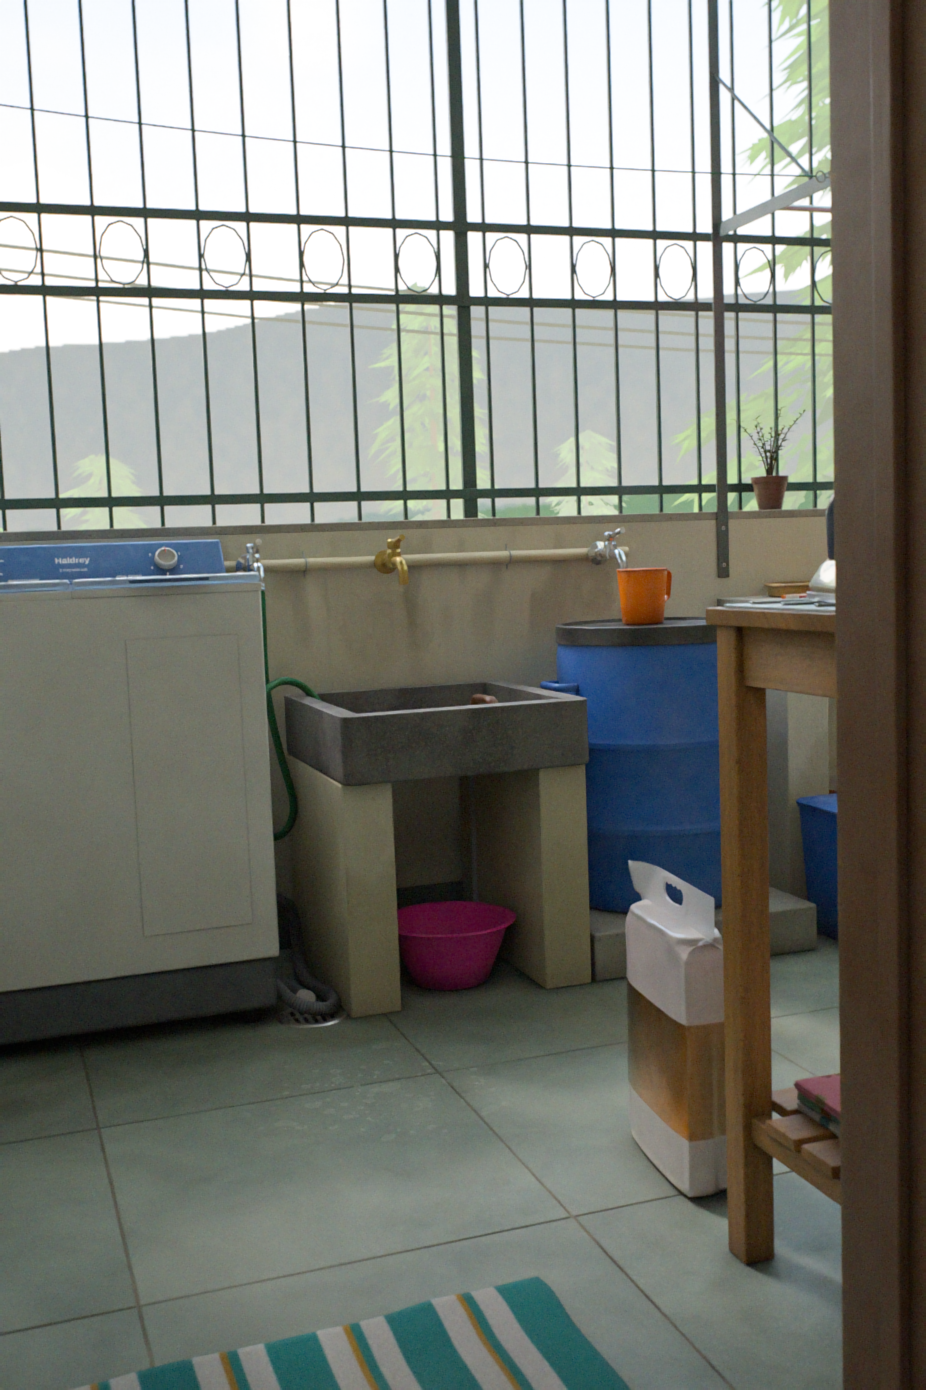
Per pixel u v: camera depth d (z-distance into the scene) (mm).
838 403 1207
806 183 2968
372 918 2632
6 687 2409
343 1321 1589
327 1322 1588
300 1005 2613
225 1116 2193
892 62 1091
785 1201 1839
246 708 2550
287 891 3120
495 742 2653
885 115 1101
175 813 2521
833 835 2985
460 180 3249
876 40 1106
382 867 2630
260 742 2564
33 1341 1571
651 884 2007
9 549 2781
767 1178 1678
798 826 3183
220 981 2582
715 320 3347
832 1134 1577
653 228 3410
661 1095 1904
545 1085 2272
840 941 1259
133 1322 1603
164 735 2503
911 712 1141
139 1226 1838
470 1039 2502
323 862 2770
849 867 1238
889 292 1112
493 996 2740
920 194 1086
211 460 3102
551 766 2697
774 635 1540
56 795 2452
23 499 2973
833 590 1483
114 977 2513
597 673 2900
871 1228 1243
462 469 3311
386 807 2623
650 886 2011
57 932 2471
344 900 2624
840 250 1189
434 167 3216
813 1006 2609
